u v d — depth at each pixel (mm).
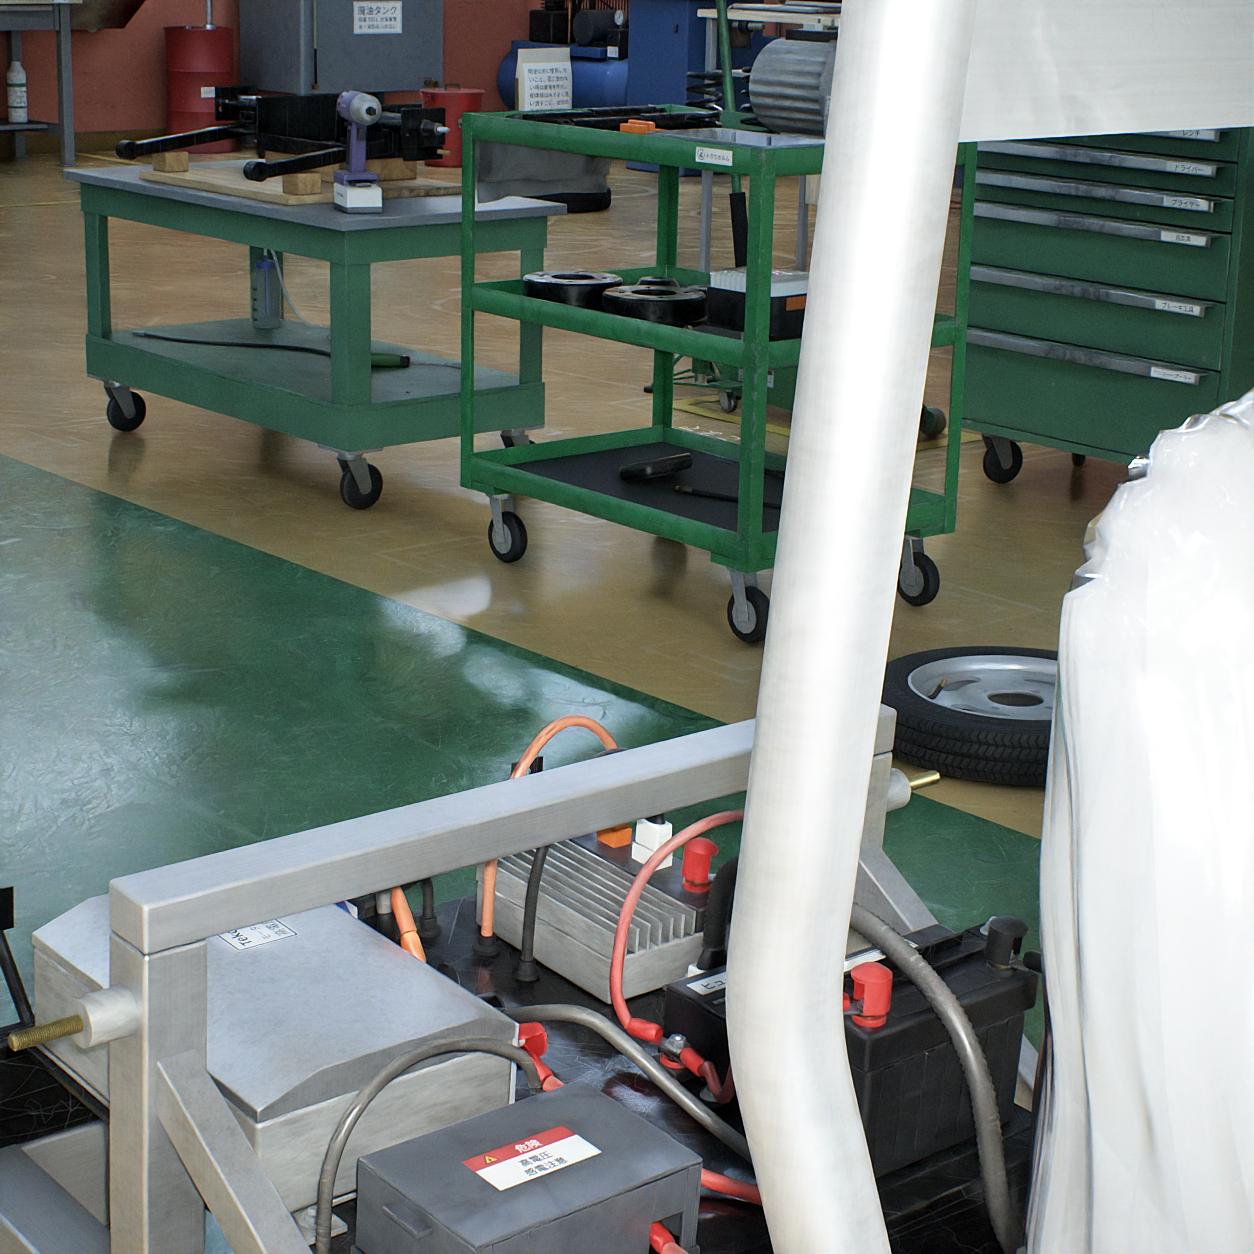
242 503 5318
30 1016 1606
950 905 3232
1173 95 777
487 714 3957
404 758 3743
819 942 787
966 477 5725
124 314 7726
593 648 4329
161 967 1336
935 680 3956
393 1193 1330
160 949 1333
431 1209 1307
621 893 1726
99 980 1492
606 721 3936
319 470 5645
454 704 4003
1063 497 5549
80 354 7027
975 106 721
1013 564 4960
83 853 3339
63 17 11828
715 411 6418
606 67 13121
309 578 4732
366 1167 1348
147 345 5802
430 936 1755
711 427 6217
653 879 1746
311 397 5235
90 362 5945
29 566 4772
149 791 3579
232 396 5475
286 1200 1396
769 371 6317
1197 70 781
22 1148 1604
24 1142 1607
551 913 1706
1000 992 1509
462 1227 1293
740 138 4412
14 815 3472
